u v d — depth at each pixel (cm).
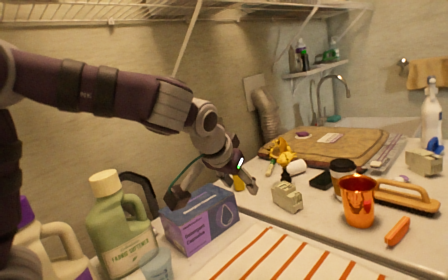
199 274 51.2
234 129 118.1
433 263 43.7
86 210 74.2
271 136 124.5
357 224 55.0
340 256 48.7
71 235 46.3
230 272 50.3
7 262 20.6
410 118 155.6
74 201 71.8
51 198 67.9
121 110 21.5
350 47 178.0
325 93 186.7
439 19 141.7
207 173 107.3
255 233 60.1
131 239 55.0
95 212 51.9
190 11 85.9
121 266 54.3
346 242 52.6
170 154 93.8
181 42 95.2
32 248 39.8
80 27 71.1
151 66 87.0
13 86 18.5
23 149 63.3
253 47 125.5
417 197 57.3
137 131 84.3
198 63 101.4
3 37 59.7
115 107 21.3
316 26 172.1
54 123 67.7
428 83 80.5
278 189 67.6
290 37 149.3
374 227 54.8
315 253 50.6
